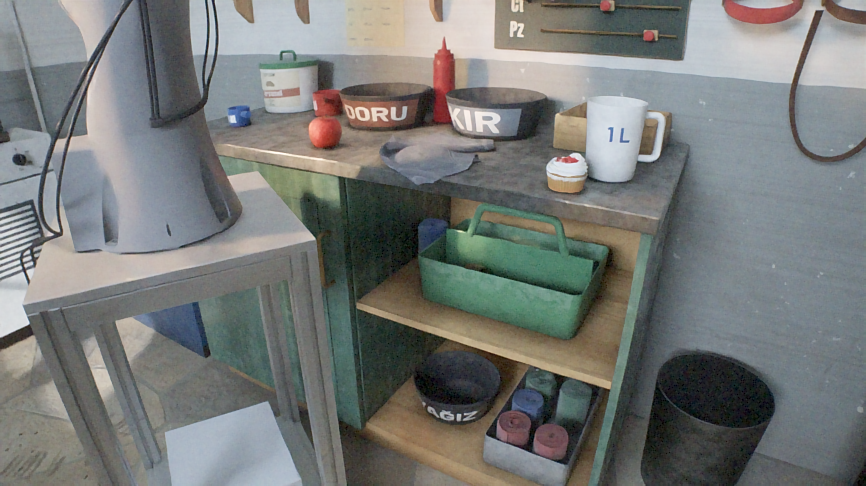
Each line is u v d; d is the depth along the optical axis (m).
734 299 1.171
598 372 0.911
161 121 0.658
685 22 1.005
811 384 1.136
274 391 1.551
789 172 1.016
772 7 0.930
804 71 0.939
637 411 1.423
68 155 0.660
